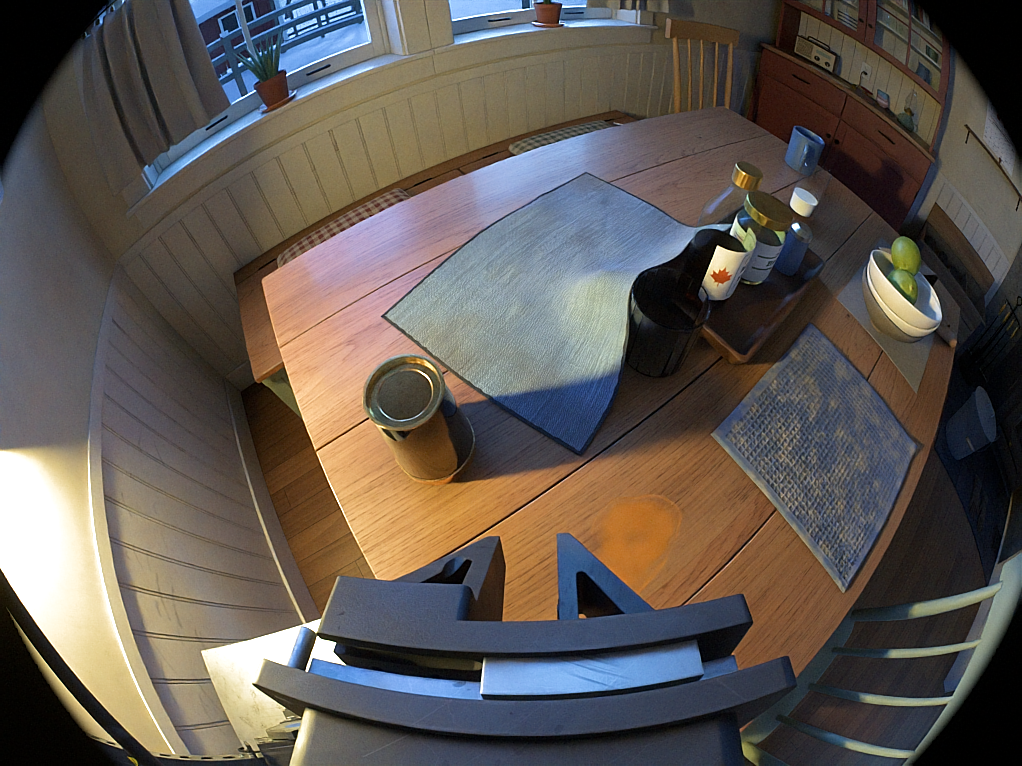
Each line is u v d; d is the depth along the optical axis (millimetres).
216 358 1178
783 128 1572
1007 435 671
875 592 813
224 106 617
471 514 370
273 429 1258
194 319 1020
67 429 352
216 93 572
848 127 1189
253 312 918
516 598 329
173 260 837
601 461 389
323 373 458
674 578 326
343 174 1028
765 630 286
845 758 454
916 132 947
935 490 929
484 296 499
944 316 458
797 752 573
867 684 629
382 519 370
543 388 431
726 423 395
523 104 1172
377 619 69
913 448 343
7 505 121
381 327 487
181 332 1009
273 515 1078
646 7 939
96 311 545
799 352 433
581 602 113
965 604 185
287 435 1245
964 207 878
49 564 179
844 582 288
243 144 750
